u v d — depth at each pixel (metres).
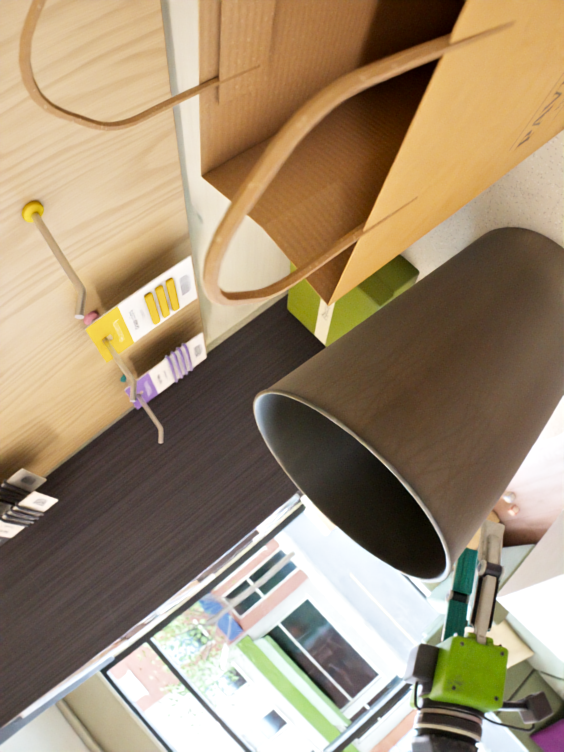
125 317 0.495
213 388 0.815
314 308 0.720
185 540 0.721
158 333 0.651
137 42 0.288
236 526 0.734
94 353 0.572
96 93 0.301
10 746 1.809
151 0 0.267
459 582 0.500
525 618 0.958
